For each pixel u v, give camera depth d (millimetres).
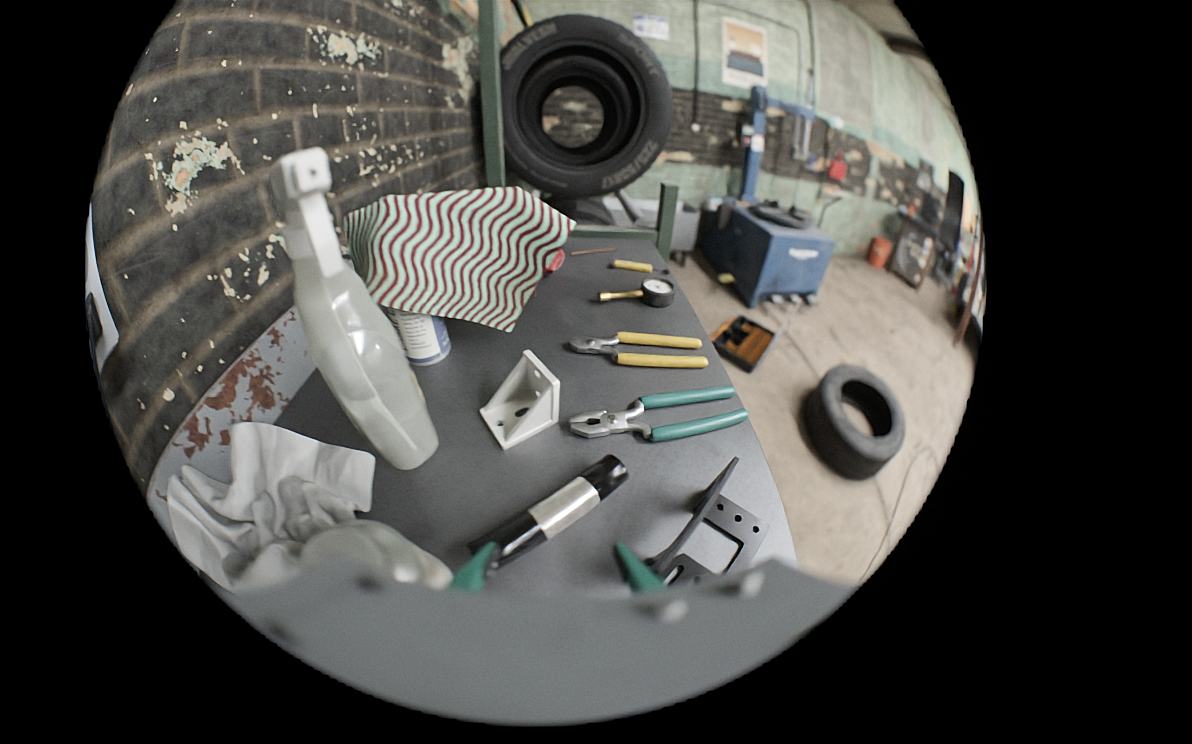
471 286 328
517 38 810
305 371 303
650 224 2333
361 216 282
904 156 1757
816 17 1418
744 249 1942
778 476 814
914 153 1653
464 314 335
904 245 1890
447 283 309
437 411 282
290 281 308
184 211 151
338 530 93
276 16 189
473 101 994
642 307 436
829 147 2020
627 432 254
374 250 264
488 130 655
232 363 210
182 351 147
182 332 149
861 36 1263
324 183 119
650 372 321
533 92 1186
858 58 1449
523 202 305
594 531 174
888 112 1598
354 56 363
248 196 232
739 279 2014
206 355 177
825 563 377
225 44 137
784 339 1541
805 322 1657
